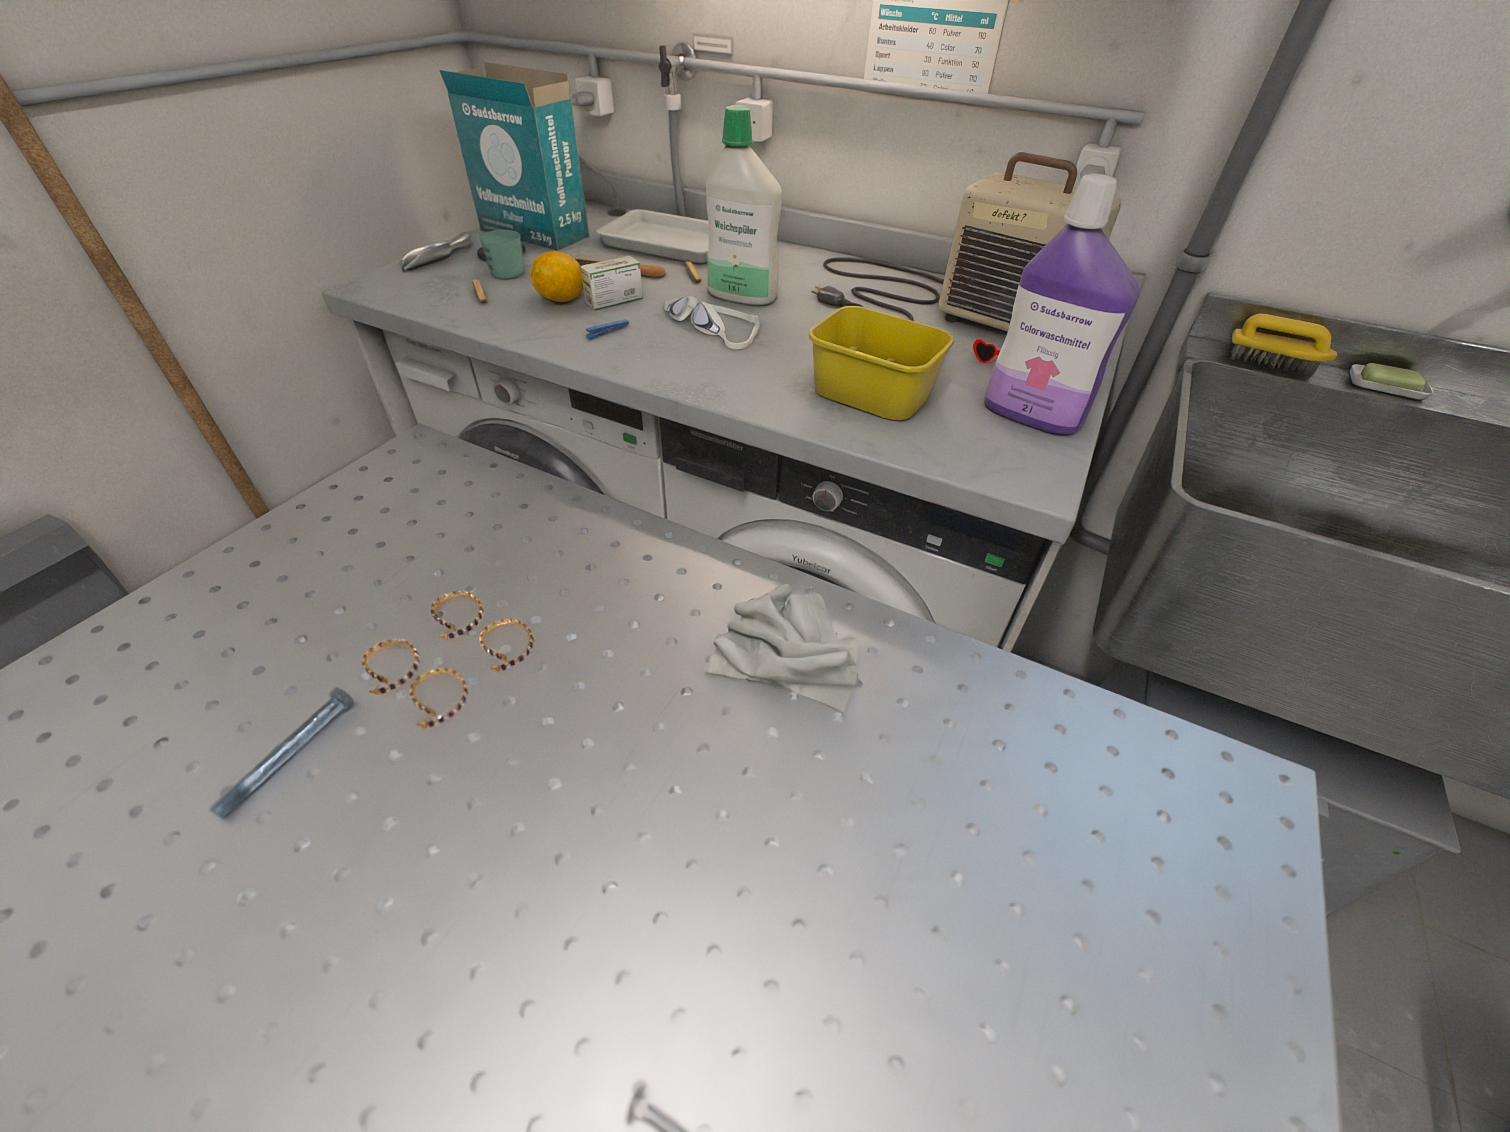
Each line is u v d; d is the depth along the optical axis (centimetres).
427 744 66.7
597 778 64.6
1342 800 109.2
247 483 127.4
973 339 106.8
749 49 119.3
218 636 75.6
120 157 101.0
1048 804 63.9
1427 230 94.5
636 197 144.9
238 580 81.8
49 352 101.3
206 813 61.1
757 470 102.2
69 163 96.4
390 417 132.7
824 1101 47.5
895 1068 50.0
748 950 54.3
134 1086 47.1
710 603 81.2
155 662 73.2
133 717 68.3
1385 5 84.0
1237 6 89.7
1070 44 99.5
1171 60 95.7
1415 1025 119.6
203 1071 47.8
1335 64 88.9
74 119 95.4
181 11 101.5
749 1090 47.9
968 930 55.8
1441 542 108.2
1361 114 90.6
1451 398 101.4
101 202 100.8
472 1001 51.3
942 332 89.4
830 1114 47.0
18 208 93.5
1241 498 117.9
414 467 98.9
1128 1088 48.6
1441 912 133.5
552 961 53.3
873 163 121.4
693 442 104.7
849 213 128.7
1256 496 116.6
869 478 84.7
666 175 140.9
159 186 106.1
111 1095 46.8
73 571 110.4
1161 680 125.5
